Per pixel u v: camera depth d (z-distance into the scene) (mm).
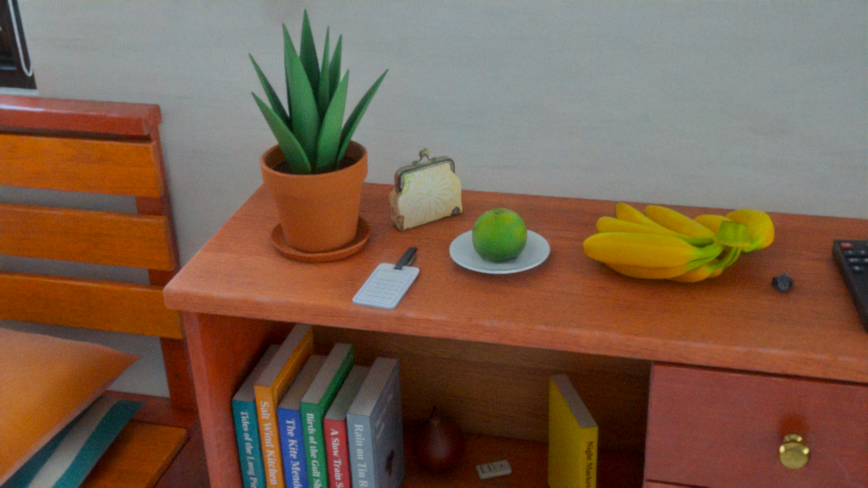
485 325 1212
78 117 1562
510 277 1295
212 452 1427
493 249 1290
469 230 1408
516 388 1645
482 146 1491
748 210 1317
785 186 1412
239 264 1348
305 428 1436
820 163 1387
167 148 1618
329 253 1335
